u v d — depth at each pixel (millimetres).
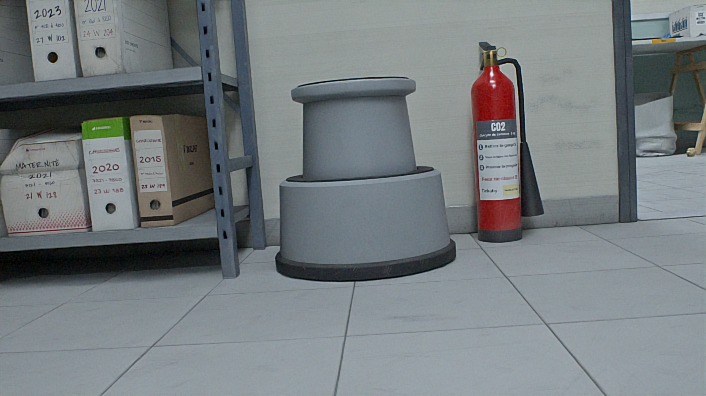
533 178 1593
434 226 1357
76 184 1405
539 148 1719
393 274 1285
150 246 1792
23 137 1515
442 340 891
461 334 910
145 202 1411
